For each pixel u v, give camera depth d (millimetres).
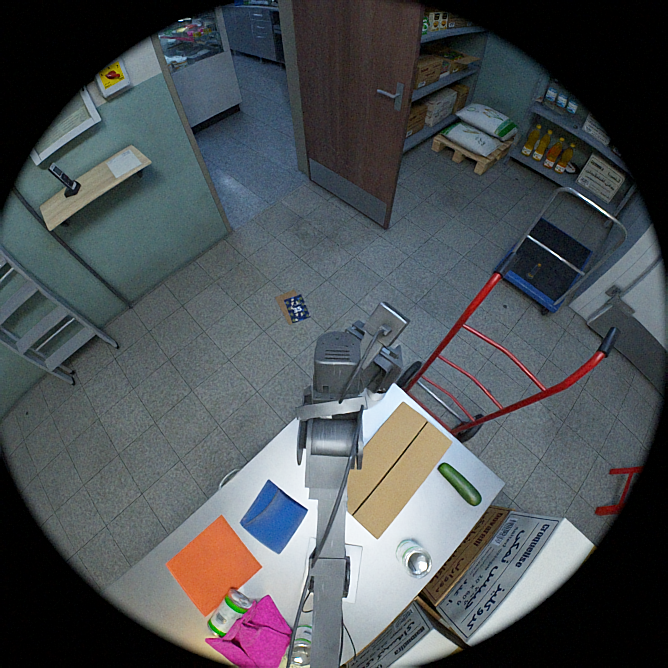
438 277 2184
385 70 1454
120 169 1383
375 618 704
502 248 2285
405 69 1374
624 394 1733
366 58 1474
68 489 1621
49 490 1612
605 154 1964
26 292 1397
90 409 1847
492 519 874
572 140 2430
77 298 1832
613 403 1715
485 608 554
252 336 2034
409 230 2394
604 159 2126
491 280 835
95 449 1732
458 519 804
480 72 2624
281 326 2059
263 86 3647
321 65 1711
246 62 4097
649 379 1723
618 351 1867
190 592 740
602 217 2432
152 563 775
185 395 1871
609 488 1492
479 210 2474
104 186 1332
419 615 762
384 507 717
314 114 2072
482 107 2566
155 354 2005
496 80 2571
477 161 2602
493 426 1711
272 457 903
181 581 753
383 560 769
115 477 1658
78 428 1792
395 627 797
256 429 1765
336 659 271
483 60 2505
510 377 1835
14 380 1777
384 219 2320
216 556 784
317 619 287
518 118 2691
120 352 2022
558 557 549
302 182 2702
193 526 822
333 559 303
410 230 2394
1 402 1759
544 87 2267
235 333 2050
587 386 1777
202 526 822
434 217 2449
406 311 2071
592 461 1576
